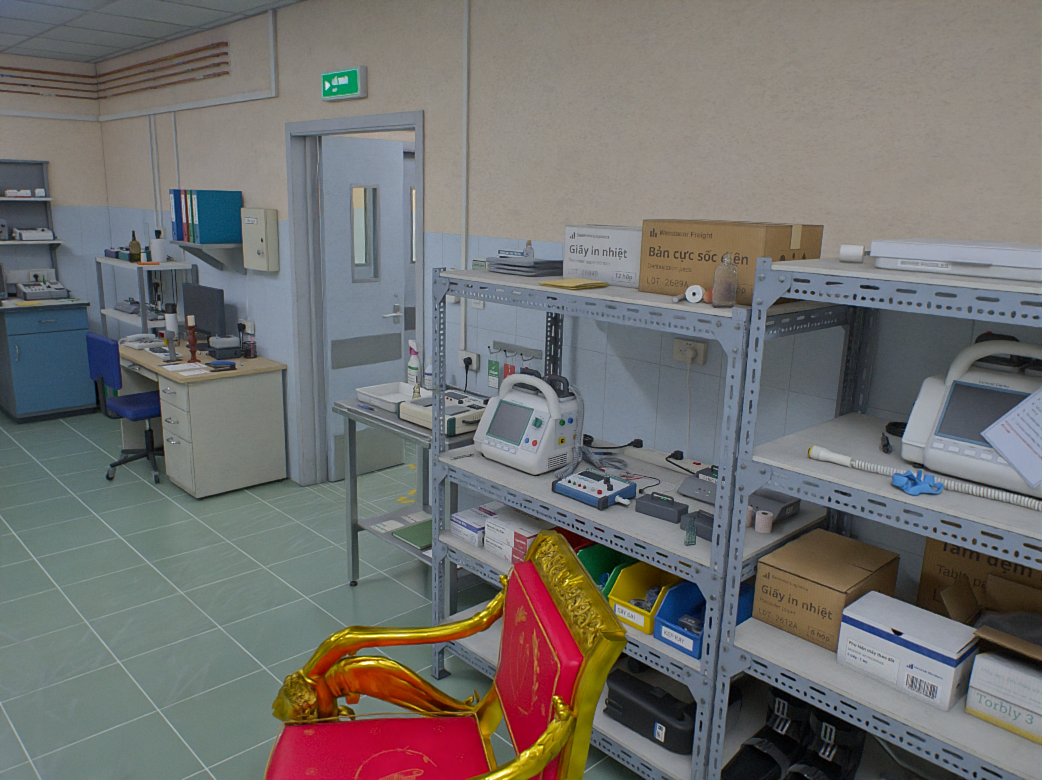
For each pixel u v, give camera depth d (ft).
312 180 15.337
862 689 6.110
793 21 7.819
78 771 8.318
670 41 8.838
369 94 12.973
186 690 9.715
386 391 12.136
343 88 13.223
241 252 16.864
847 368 7.625
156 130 19.395
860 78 7.444
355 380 16.685
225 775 8.324
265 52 15.151
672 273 7.245
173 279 19.947
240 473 16.068
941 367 7.297
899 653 6.051
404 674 6.683
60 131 21.471
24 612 11.374
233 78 16.209
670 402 9.543
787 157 8.065
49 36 17.874
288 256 15.625
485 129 11.150
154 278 20.856
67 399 20.683
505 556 9.010
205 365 16.009
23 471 16.930
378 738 6.330
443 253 12.194
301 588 12.282
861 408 7.711
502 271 8.905
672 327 6.741
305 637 10.940
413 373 12.313
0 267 20.257
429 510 12.822
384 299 16.825
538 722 5.374
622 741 7.894
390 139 19.252
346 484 12.027
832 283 6.976
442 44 11.536
